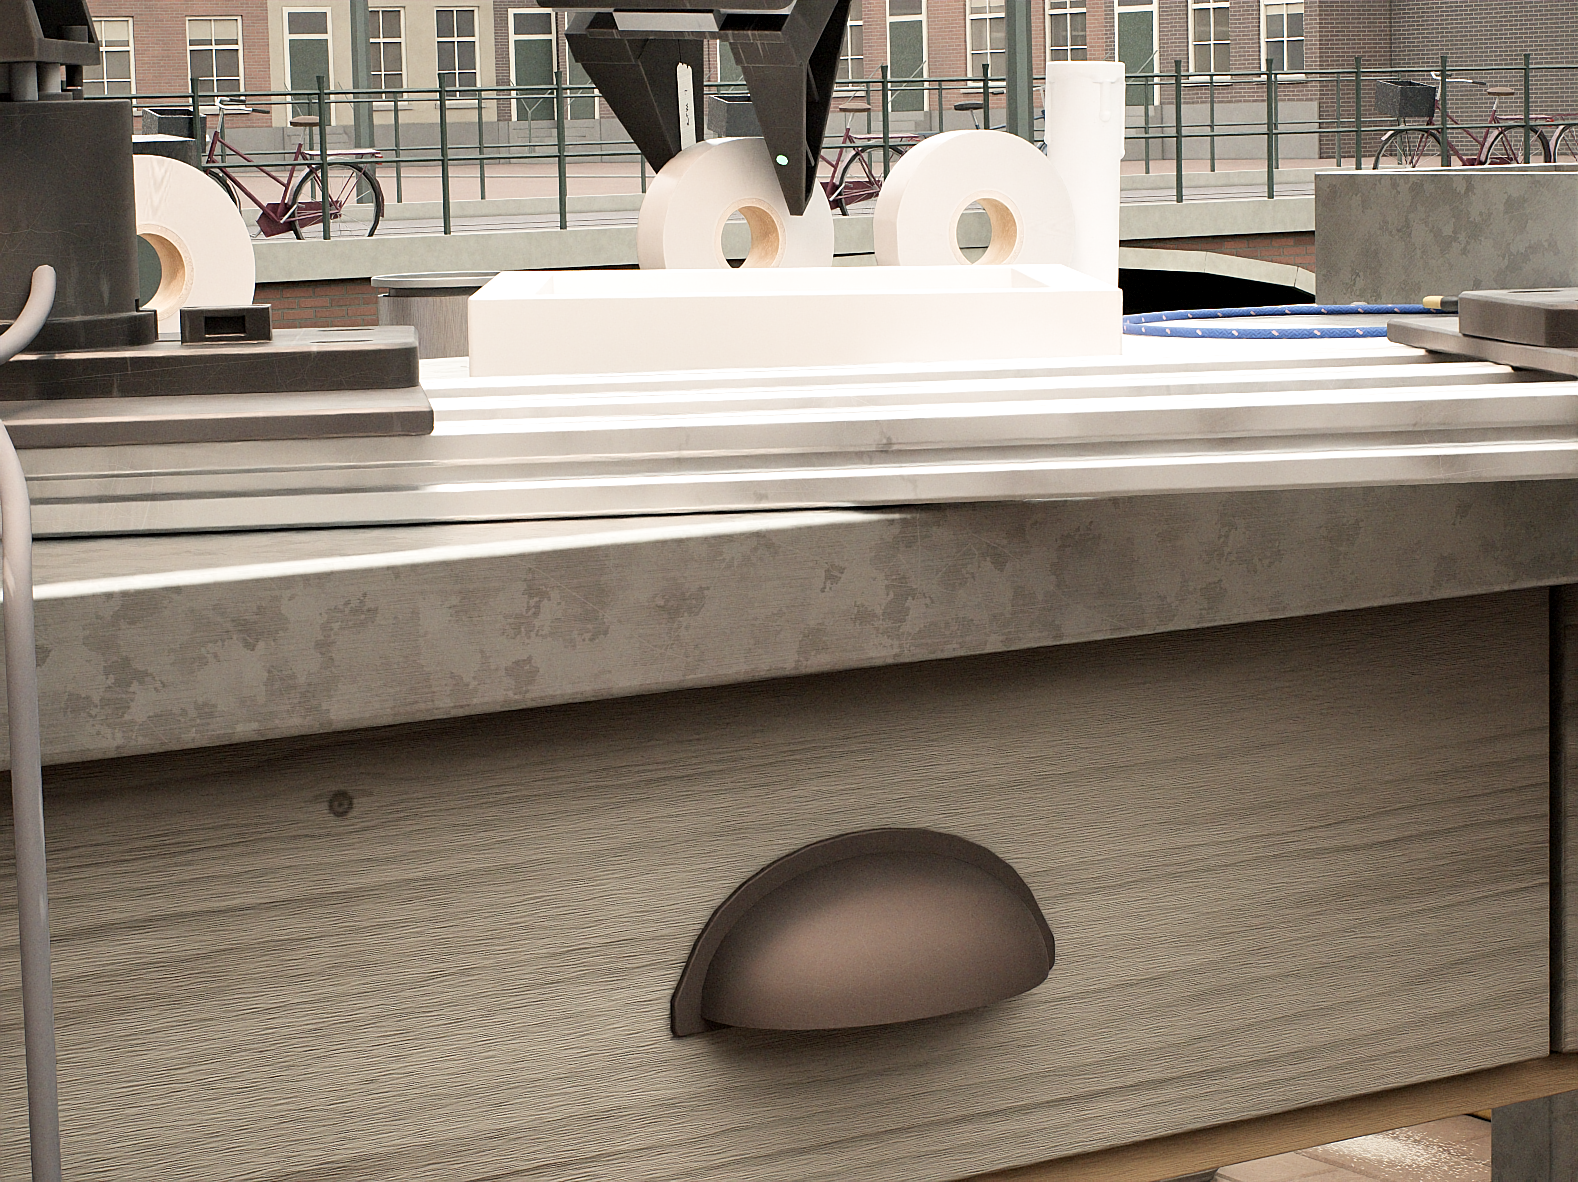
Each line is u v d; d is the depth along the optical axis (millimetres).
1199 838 913
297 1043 788
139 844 765
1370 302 1541
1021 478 819
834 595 814
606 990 827
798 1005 830
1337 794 936
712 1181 847
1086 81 1437
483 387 942
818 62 1411
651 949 833
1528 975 976
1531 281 1462
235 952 779
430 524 807
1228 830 918
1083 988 899
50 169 836
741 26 1350
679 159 1412
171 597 732
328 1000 791
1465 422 831
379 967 797
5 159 831
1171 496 861
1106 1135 906
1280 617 884
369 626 755
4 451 721
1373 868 944
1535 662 968
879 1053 868
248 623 741
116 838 762
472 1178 814
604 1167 831
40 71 856
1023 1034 890
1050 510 843
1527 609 965
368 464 801
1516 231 1466
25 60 819
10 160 831
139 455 794
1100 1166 919
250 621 741
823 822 854
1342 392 840
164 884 769
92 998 763
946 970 843
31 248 835
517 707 776
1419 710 948
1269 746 923
